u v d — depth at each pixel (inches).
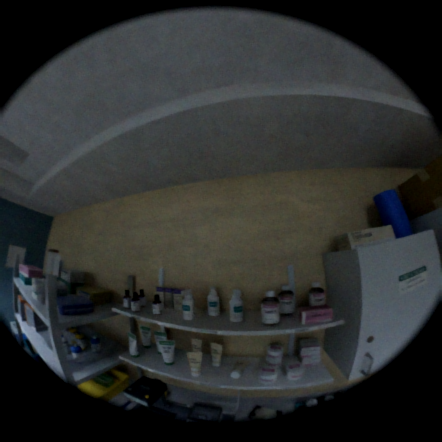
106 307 21.04
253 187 30.19
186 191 34.15
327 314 11.50
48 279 11.11
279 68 12.41
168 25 7.10
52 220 51.97
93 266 32.88
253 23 6.96
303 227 24.34
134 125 17.75
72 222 44.43
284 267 22.54
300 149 22.57
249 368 12.80
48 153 23.71
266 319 13.87
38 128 19.71
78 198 37.92
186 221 30.88
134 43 9.38
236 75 14.56
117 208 38.67
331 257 18.20
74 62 8.63
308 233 23.67
